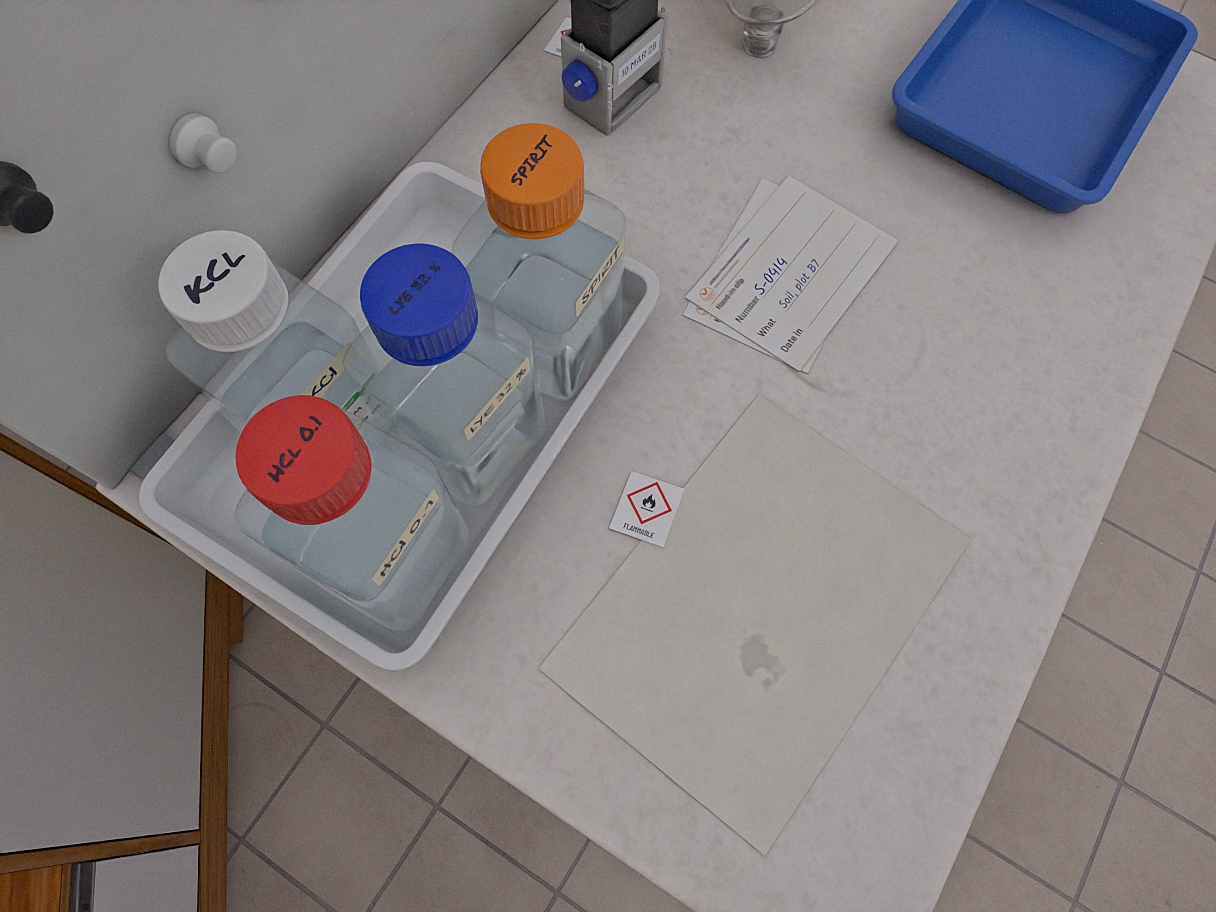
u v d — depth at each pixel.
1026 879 1.152
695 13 0.530
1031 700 1.243
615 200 0.474
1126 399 0.431
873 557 0.398
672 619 0.386
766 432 0.421
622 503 0.406
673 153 0.487
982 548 0.401
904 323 0.447
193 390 0.420
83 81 0.285
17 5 0.253
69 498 0.857
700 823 0.355
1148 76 0.506
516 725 0.369
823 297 0.450
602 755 0.364
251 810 1.176
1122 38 0.519
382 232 0.441
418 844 1.163
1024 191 0.470
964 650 0.383
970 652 0.382
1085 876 1.155
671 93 0.505
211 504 0.402
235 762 1.200
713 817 0.355
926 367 0.437
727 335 0.442
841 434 0.422
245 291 0.287
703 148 0.489
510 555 0.397
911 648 0.383
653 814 0.356
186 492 0.397
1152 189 0.482
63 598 0.824
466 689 0.374
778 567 0.396
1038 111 0.499
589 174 0.481
